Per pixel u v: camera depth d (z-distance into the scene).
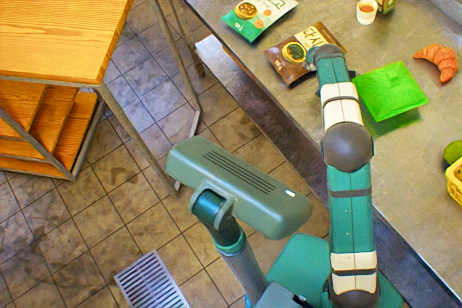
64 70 1.574
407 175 1.375
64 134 2.596
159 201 2.401
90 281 2.267
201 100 2.640
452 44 1.552
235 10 1.709
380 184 1.375
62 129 2.614
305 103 1.536
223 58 2.456
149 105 2.678
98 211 2.427
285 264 1.246
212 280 2.181
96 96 2.681
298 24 1.686
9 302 2.281
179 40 2.860
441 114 1.446
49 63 1.598
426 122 1.441
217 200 0.656
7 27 1.708
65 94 2.474
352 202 0.952
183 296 2.168
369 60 1.573
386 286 1.184
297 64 1.560
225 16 1.720
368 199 0.949
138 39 2.914
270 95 1.591
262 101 2.302
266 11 1.674
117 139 2.608
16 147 2.369
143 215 2.380
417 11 1.633
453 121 1.429
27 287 2.301
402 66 1.441
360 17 1.616
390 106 1.398
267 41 1.673
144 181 2.465
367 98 1.438
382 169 1.395
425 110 1.460
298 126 1.523
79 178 2.532
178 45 2.844
